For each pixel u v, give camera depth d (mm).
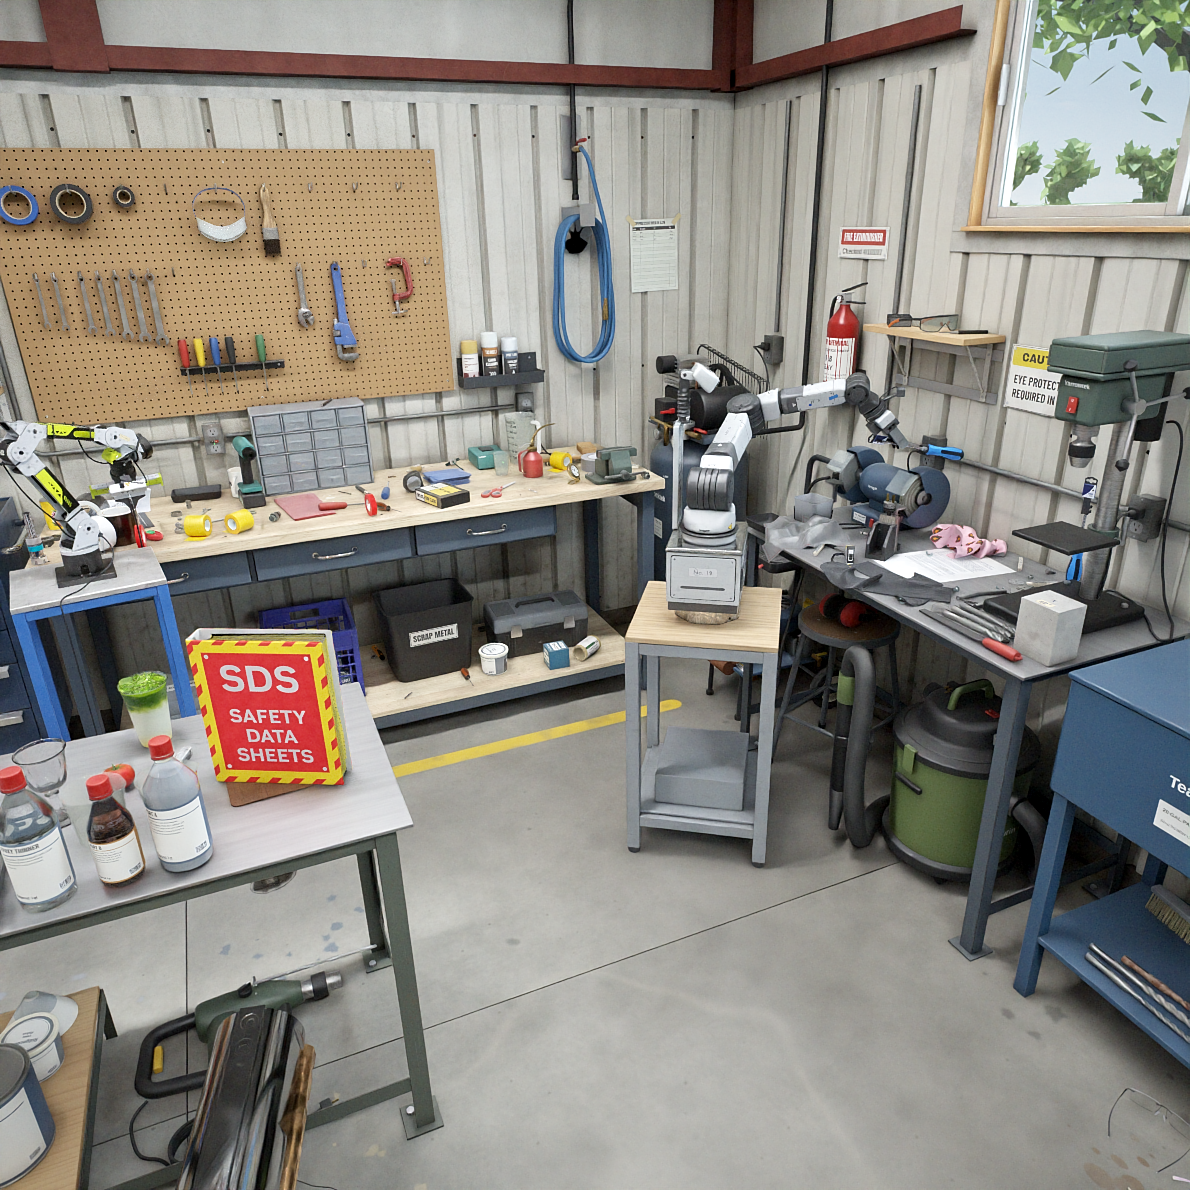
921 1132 1896
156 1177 1701
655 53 3430
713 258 3808
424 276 3344
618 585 4200
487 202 3365
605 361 3777
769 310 3633
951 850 2507
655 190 3605
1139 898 2248
